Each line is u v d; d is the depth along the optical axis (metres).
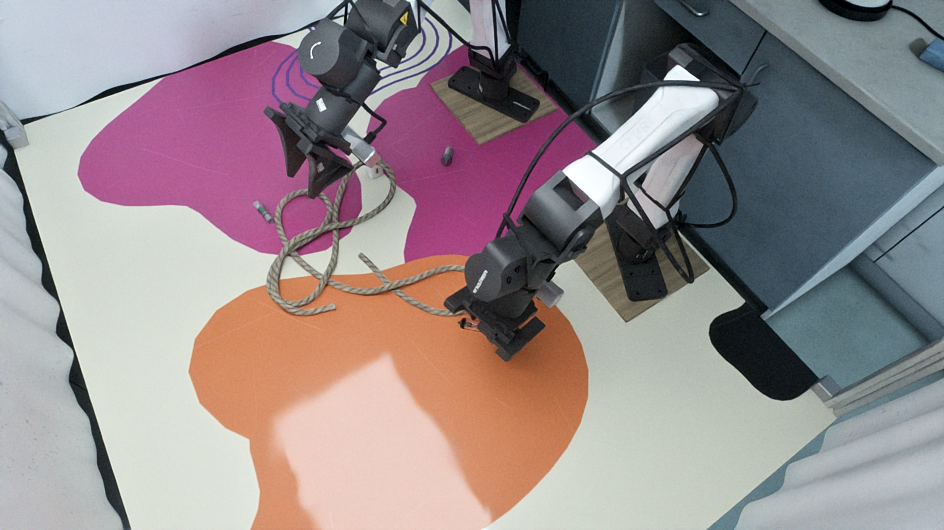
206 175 1.083
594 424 0.878
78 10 1.040
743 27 1.454
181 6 1.132
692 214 1.943
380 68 1.262
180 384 0.874
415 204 1.075
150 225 1.019
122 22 1.093
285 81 1.225
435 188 1.098
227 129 1.146
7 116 1.065
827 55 1.288
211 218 1.034
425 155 1.139
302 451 0.833
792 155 1.496
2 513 0.555
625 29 1.924
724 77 0.612
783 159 1.526
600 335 0.956
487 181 1.114
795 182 1.525
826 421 0.901
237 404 0.863
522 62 2.523
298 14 1.289
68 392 0.840
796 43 1.318
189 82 1.208
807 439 0.884
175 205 1.044
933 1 1.425
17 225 0.971
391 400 0.880
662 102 0.633
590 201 0.628
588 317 0.973
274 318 0.939
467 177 1.116
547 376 0.914
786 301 1.803
